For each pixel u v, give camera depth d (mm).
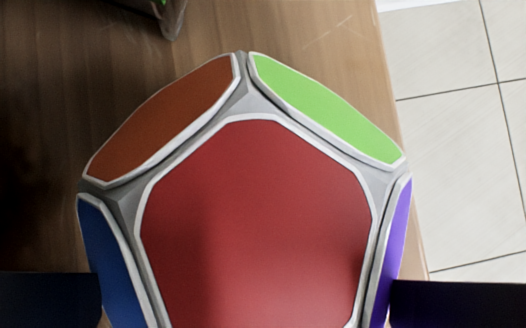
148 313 77
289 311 76
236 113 81
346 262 78
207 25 151
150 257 76
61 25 148
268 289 76
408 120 917
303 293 77
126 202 78
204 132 80
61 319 84
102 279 100
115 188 84
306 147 79
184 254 76
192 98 92
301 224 78
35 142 144
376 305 84
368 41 154
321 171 79
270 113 81
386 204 85
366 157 82
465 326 75
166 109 98
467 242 903
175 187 77
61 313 84
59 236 142
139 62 148
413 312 92
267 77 90
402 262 148
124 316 91
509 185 919
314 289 77
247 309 76
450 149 918
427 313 87
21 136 144
